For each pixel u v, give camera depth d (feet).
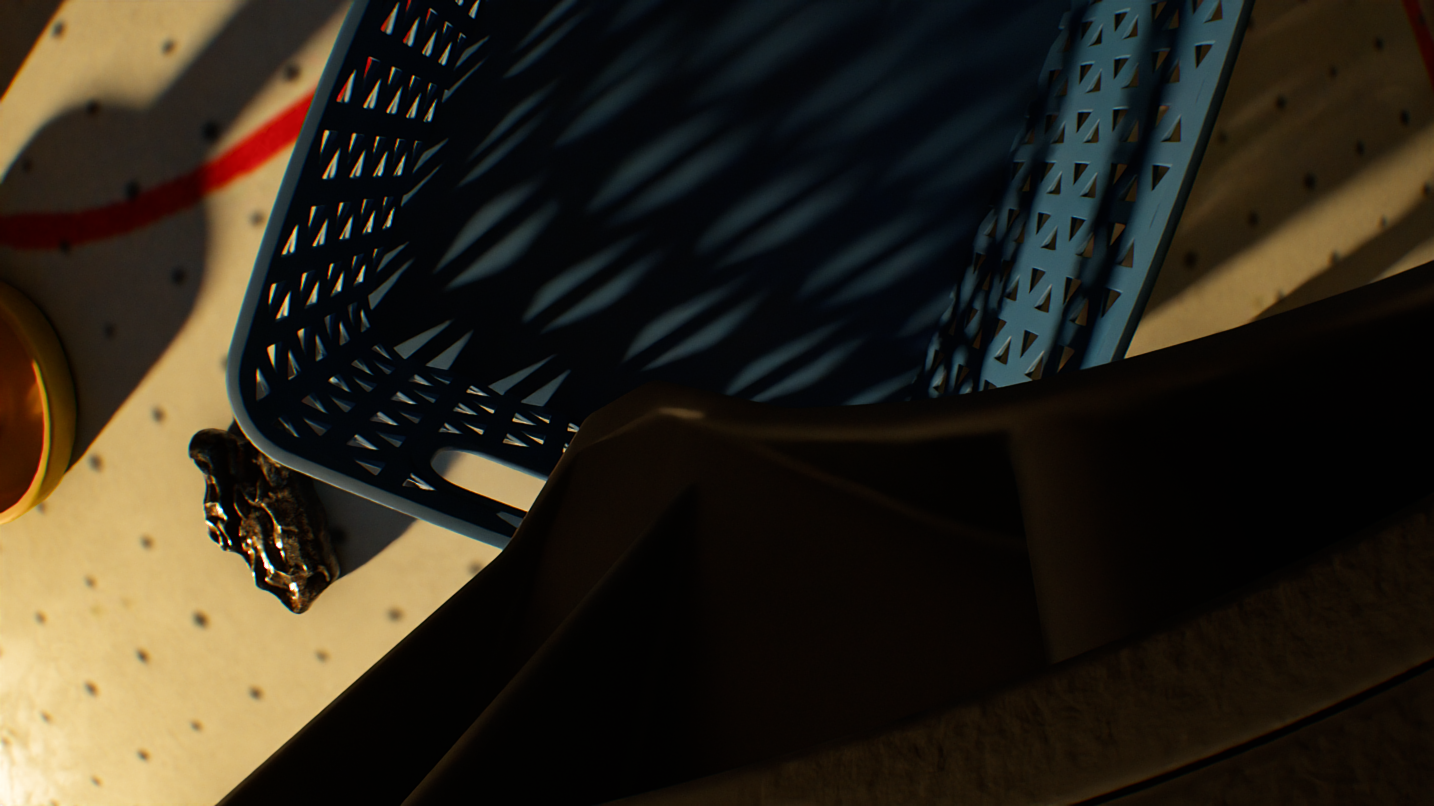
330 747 0.212
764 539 0.238
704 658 0.215
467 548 1.085
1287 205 1.150
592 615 0.215
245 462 0.980
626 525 0.289
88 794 1.078
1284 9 1.092
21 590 1.007
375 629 1.089
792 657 0.197
